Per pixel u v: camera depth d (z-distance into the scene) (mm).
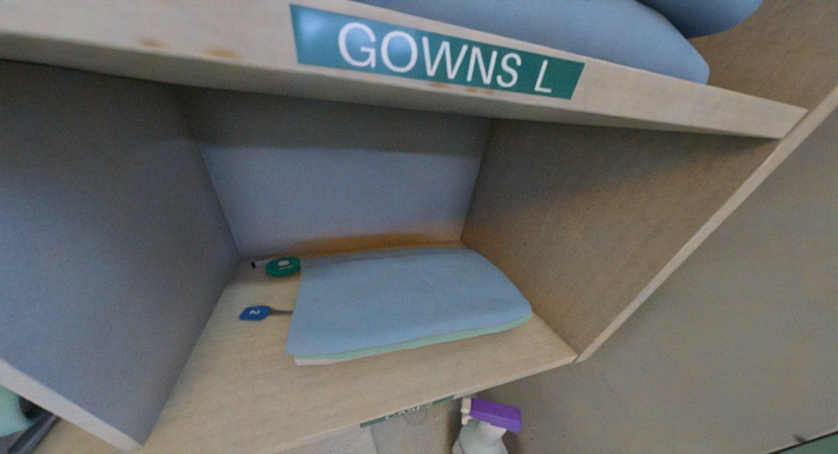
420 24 65
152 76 152
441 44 69
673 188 200
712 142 178
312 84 92
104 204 171
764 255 197
